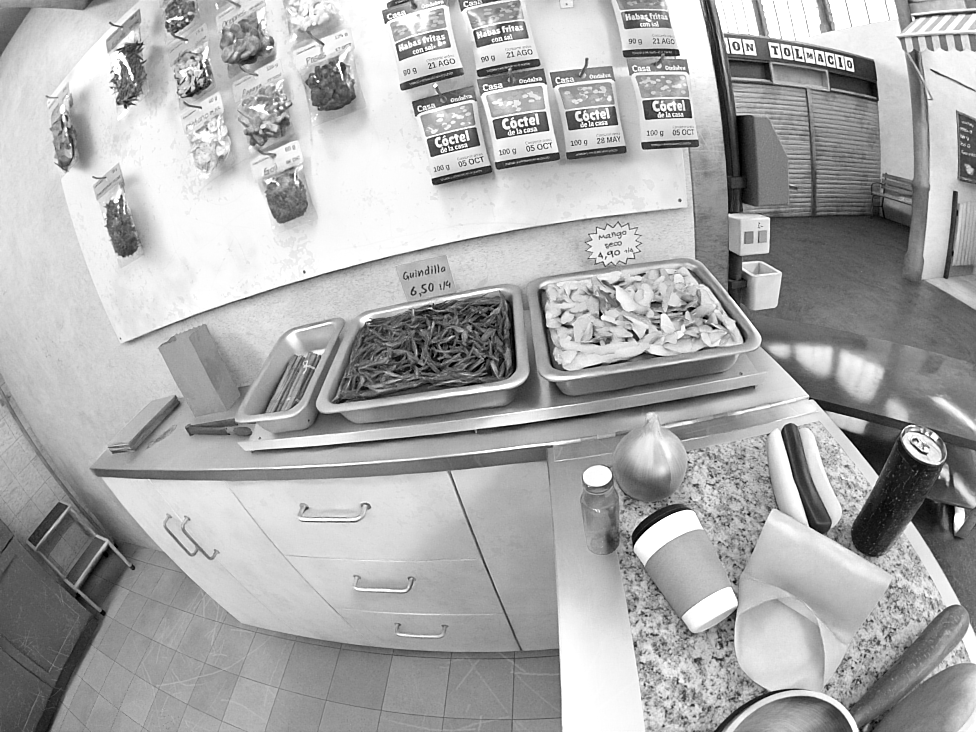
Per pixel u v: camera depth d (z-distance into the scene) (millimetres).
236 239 693
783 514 258
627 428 493
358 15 478
